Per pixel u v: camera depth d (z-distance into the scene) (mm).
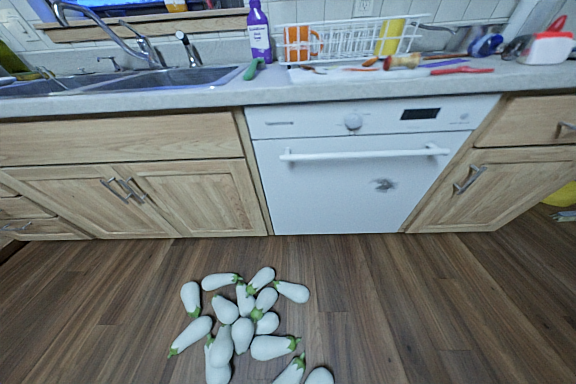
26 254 1085
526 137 515
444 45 817
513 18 688
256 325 704
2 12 758
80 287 916
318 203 763
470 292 807
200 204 759
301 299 770
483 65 482
